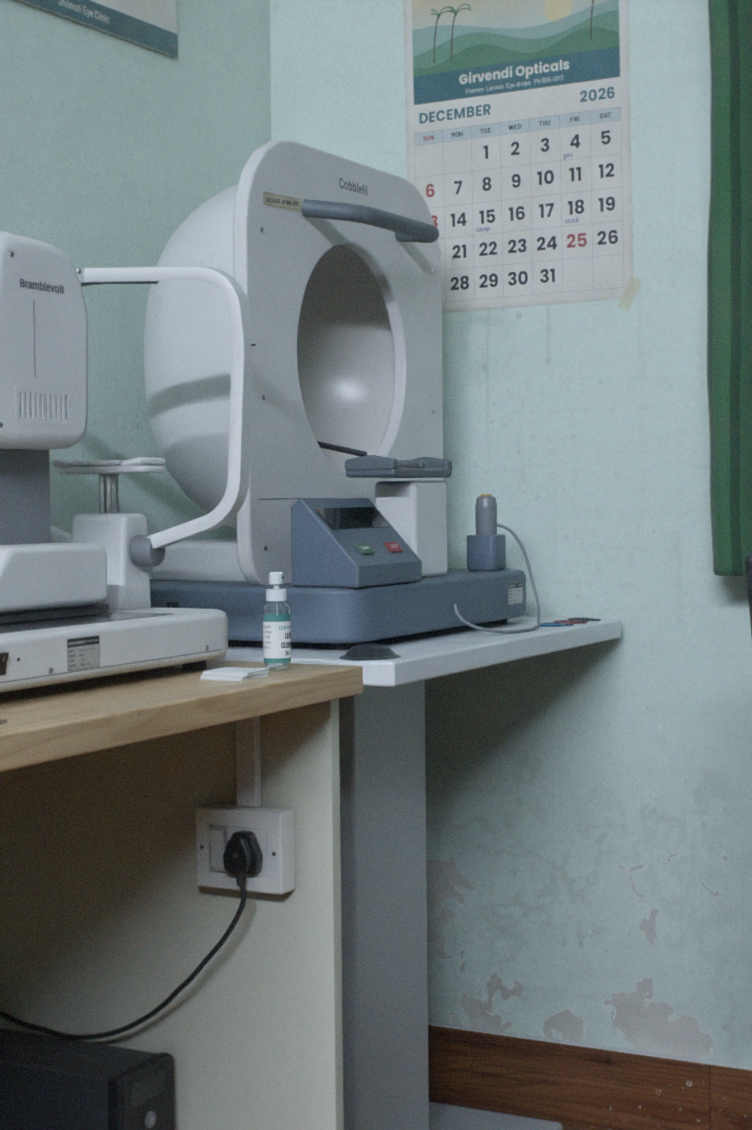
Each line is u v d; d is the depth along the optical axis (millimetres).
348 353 2594
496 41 2687
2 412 1682
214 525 1892
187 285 2211
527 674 2706
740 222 2398
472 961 2767
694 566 2580
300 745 1943
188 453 2242
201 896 2010
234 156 2776
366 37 2788
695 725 2588
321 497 2291
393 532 2235
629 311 2609
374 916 2344
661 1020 2630
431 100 2740
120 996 2067
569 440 2660
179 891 2024
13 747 1408
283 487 2206
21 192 2321
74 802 2087
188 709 1626
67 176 2406
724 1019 2586
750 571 1896
